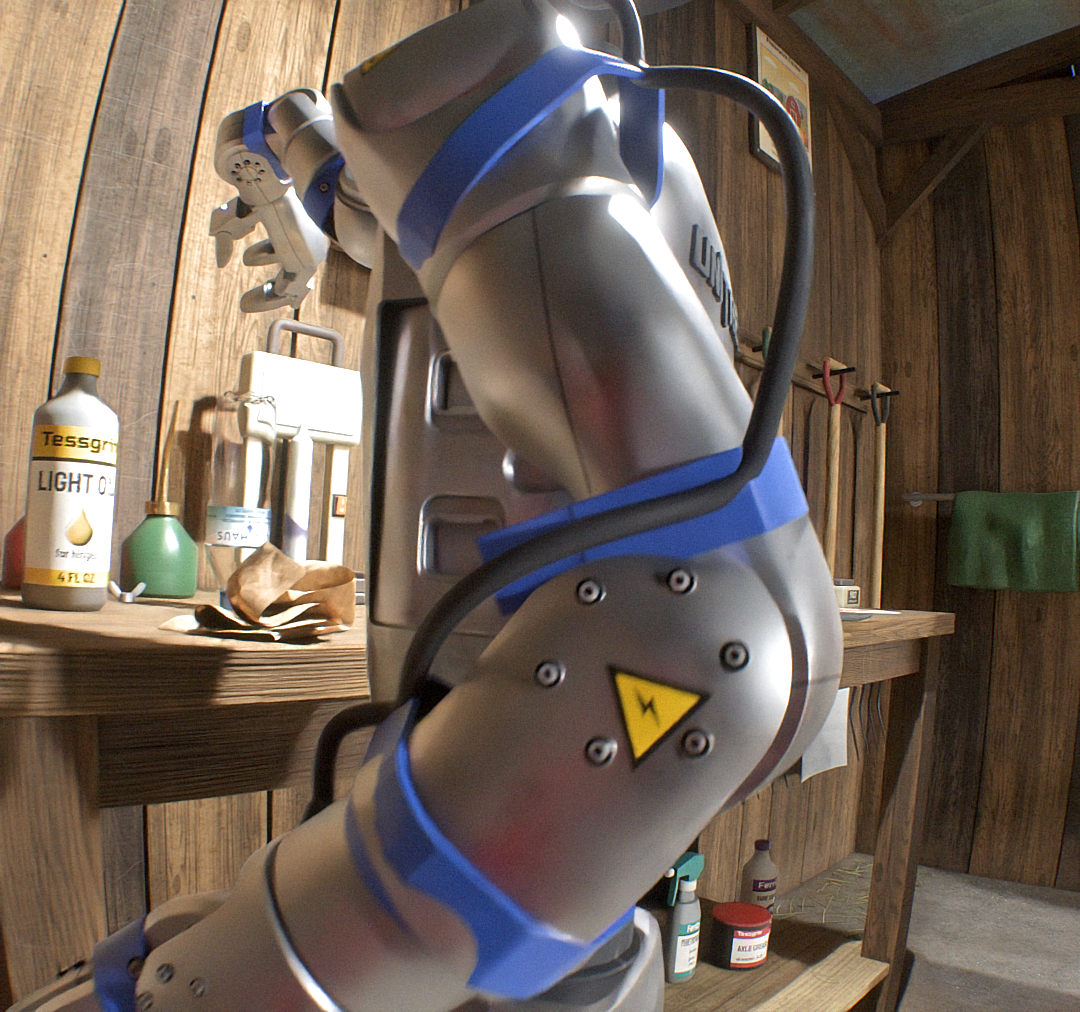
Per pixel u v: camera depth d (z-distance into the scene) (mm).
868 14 2427
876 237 2825
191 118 1103
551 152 214
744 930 1489
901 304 2798
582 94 228
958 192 2661
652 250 209
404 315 326
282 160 622
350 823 186
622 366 196
